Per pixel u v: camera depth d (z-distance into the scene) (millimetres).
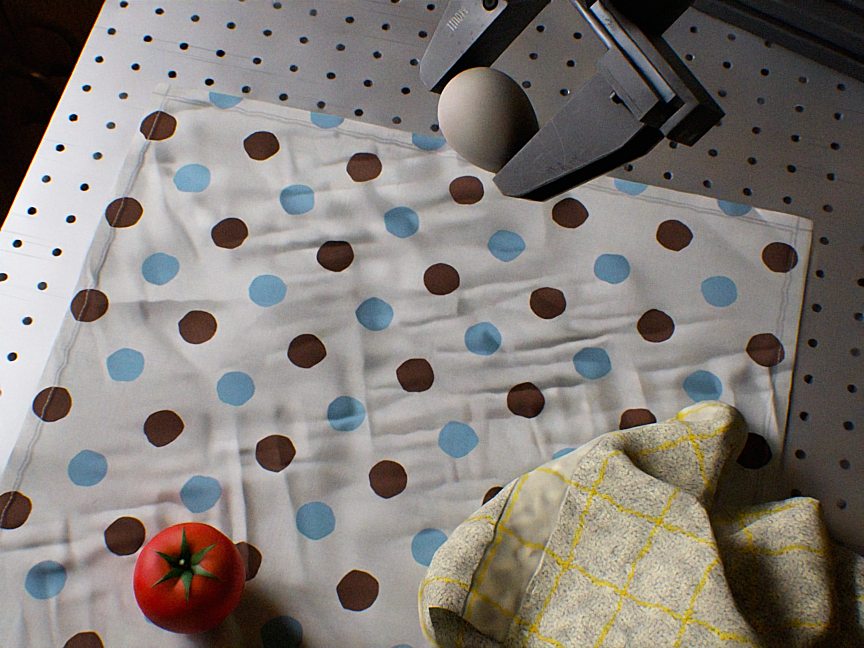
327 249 816
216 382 773
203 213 827
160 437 757
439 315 796
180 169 842
